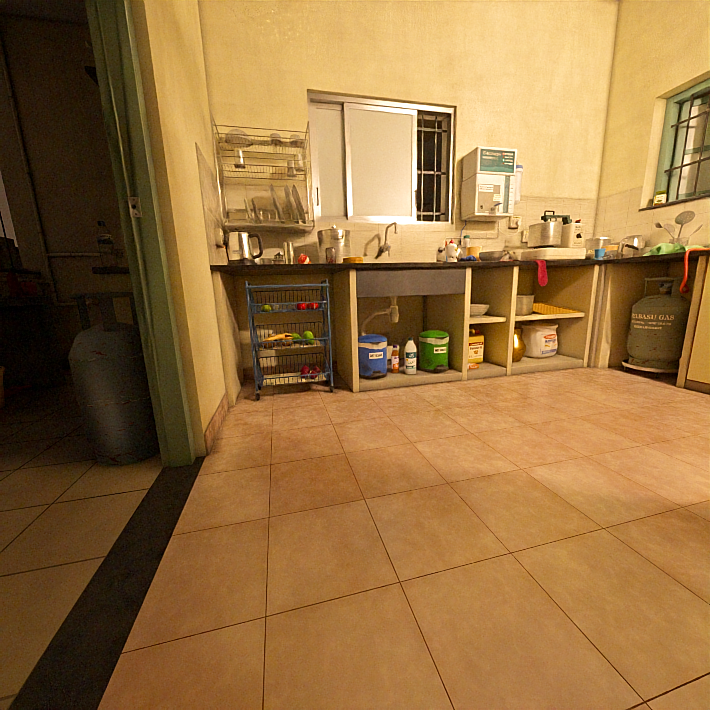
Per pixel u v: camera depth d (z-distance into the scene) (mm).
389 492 1043
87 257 2971
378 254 2524
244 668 564
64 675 561
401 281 2007
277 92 2153
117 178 1031
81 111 2758
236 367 2115
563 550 791
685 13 2209
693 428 1412
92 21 943
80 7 2499
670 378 2142
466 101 2468
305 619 646
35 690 540
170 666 570
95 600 700
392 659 570
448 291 2098
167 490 1092
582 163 2816
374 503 991
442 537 847
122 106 990
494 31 2418
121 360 1190
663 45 2347
